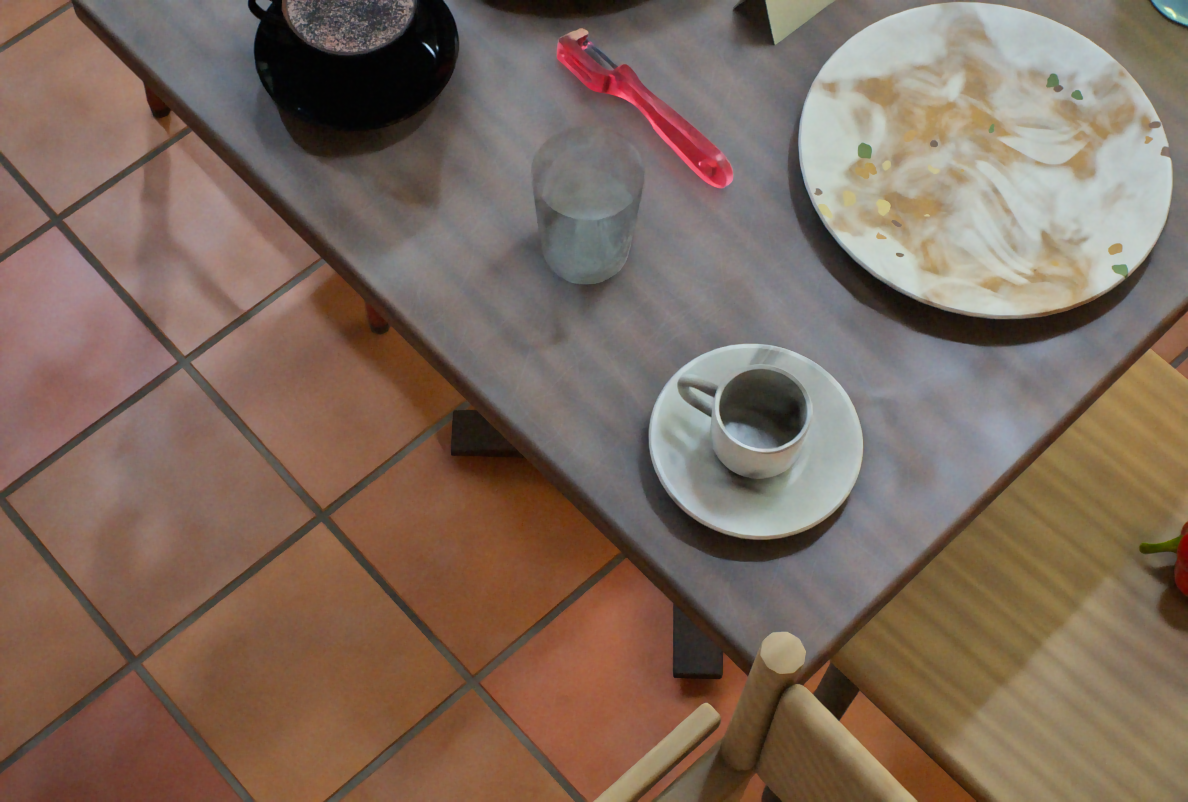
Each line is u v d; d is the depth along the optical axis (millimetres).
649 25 1419
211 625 1986
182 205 2218
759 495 1239
